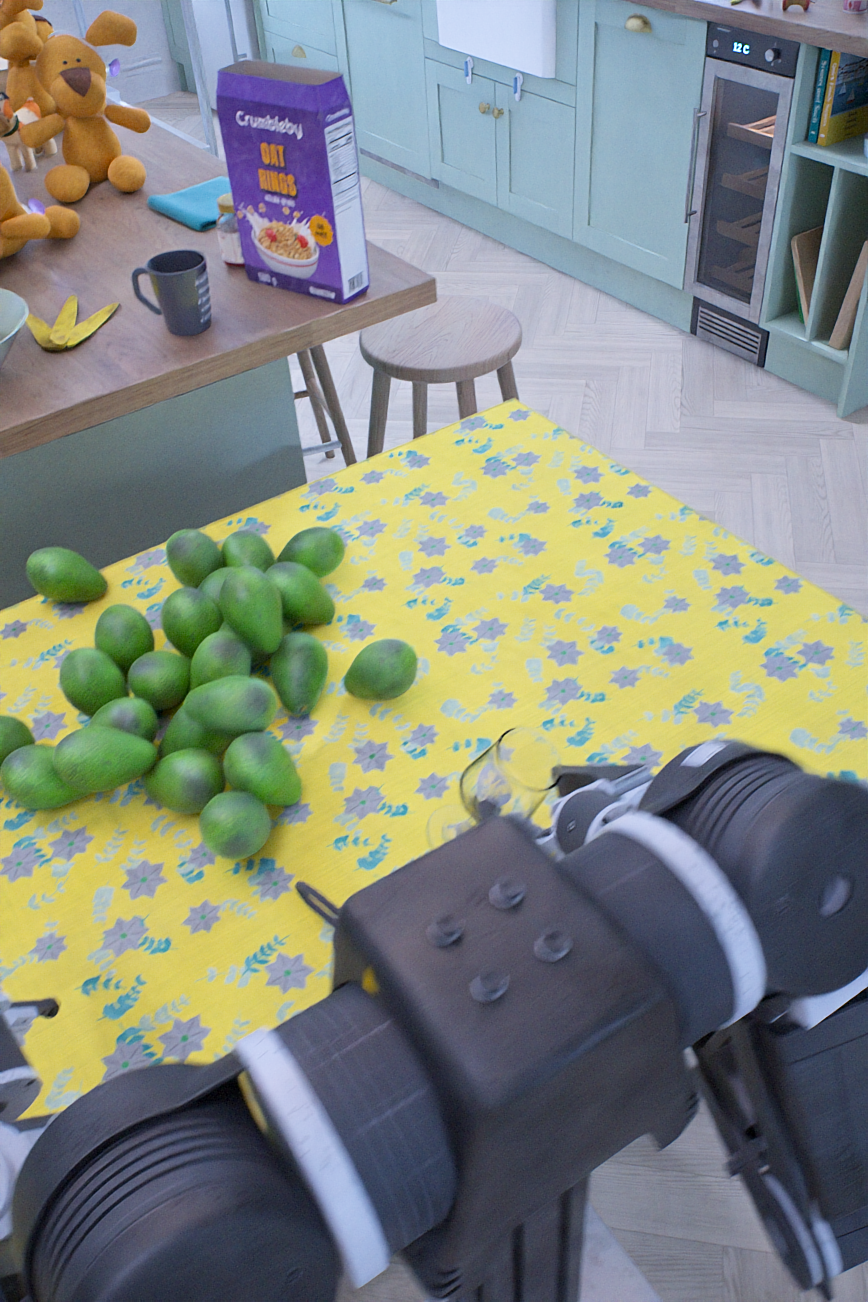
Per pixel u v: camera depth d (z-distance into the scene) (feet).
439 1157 1.372
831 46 8.393
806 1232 1.899
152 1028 3.167
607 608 4.410
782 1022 1.741
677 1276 4.858
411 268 5.594
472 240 13.305
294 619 4.314
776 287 9.998
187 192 6.463
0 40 6.150
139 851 3.641
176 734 3.798
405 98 13.334
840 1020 1.754
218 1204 1.246
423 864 1.532
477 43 11.680
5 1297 1.868
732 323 10.719
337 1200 1.311
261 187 5.179
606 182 11.126
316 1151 1.319
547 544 4.740
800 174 9.388
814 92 8.968
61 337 5.167
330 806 3.737
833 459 9.455
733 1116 2.052
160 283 4.978
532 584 4.547
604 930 1.437
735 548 4.648
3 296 5.066
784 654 4.159
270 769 3.546
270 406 5.343
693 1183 5.143
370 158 14.792
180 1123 1.370
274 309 5.334
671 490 9.251
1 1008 2.165
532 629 4.342
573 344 11.232
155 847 3.649
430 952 1.426
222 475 5.395
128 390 4.874
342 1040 1.414
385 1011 1.433
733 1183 5.133
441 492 5.073
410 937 1.445
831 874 1.628
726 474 9.379
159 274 4.943
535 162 11.883
